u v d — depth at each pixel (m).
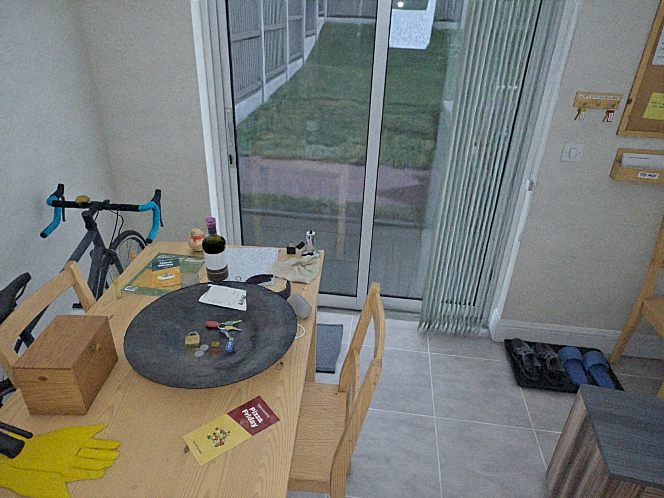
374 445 1.932
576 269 2.319
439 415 2.086
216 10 2.084
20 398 1.154
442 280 2.477
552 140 2.041
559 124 2.006
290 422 1.117
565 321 2.470
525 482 1.804
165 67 2.113
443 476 1.815
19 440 0.872
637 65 1.862
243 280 1.671
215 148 2.381
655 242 2.200
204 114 2.230
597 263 2.289
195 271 1.711
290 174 4.581
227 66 2.199
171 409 1.139
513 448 1.942
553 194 2.155
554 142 2.044
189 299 1.461
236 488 0.961
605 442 1.385
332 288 2.745
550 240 2.264
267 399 1.179
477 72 1.945
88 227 1.799
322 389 1.603
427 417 2.074
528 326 2.500
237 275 1.652
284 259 1.825
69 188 2.089
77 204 1.838
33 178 1.868
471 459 1.888
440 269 2.473
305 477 1.303
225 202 2.535
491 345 2.535
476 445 1.949
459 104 2.083
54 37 1.913
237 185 2.488
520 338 2.538
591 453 1.436
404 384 2.250
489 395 2.205
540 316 2.476
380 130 2.292
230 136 2.355
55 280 1.395
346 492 1.741
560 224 2.219
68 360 1.062
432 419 2.065
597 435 1.412
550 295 2.408
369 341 2.530
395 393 2.196
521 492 1.766
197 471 0.992
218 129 2.344
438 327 2.582
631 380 2.330
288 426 1.106
